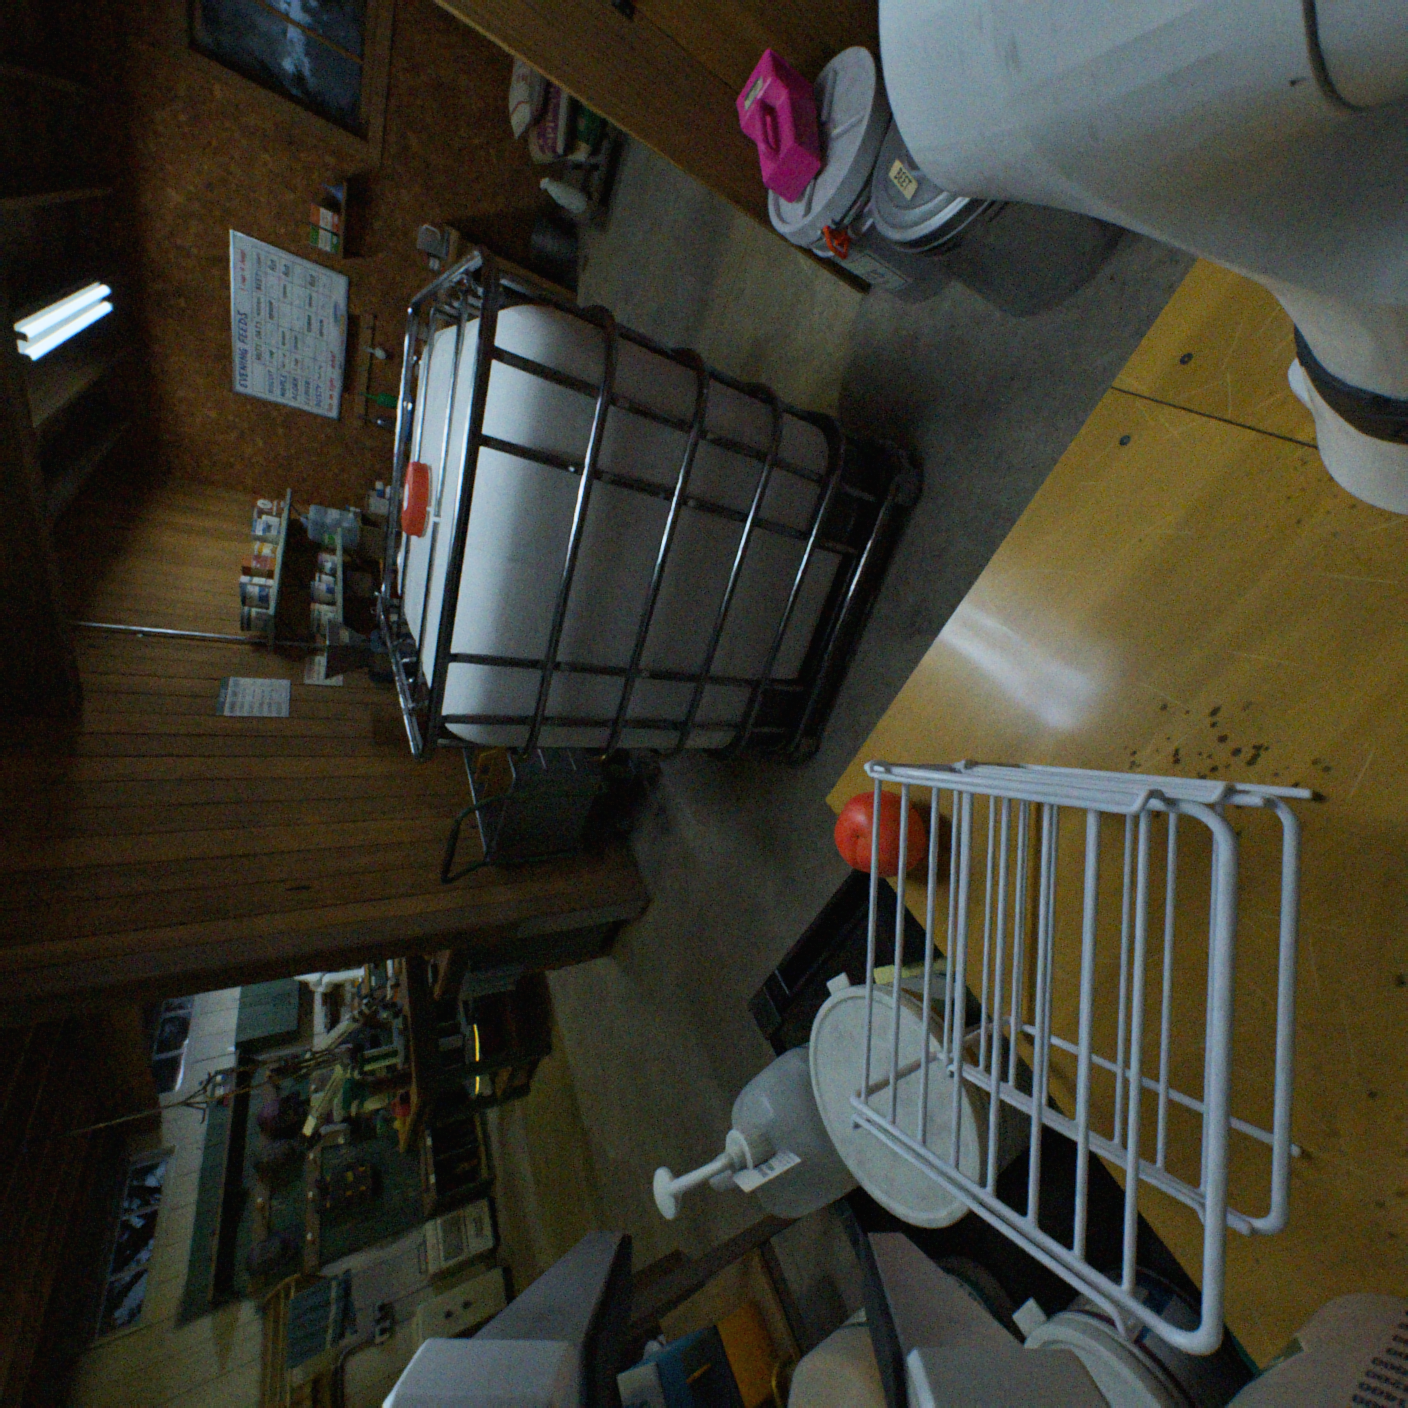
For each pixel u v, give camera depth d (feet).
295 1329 11.828
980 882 1.713
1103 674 1.473
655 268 9.948
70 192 8.769
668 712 5.151
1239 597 1.263
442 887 7.872
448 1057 14.562
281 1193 14.117
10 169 8.326
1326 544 1.158
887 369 5.741
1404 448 0.918
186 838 7.050
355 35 99.636
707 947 7.800
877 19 4.628
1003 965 1.005
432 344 5.290
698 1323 5.792
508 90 11.748
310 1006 17.476
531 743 4.481
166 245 11.118
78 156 10.075
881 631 5.657
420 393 5.801
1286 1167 0.931
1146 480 1.415
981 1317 0.316
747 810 7.232
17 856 6.208
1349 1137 1.098
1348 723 1.123
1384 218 0.564
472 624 4.060
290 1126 15.136
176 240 11.132
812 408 6.597
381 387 13.900
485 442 3.445
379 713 9.985
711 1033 7.639
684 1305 6.003
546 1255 11.971
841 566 5.696
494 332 3.209
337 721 9.467
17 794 6.697
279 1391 11.418
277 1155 14.131
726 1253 5.067
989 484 4.813
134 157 10.330
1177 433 1.368
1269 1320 1.175
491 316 3.163
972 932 1.727
